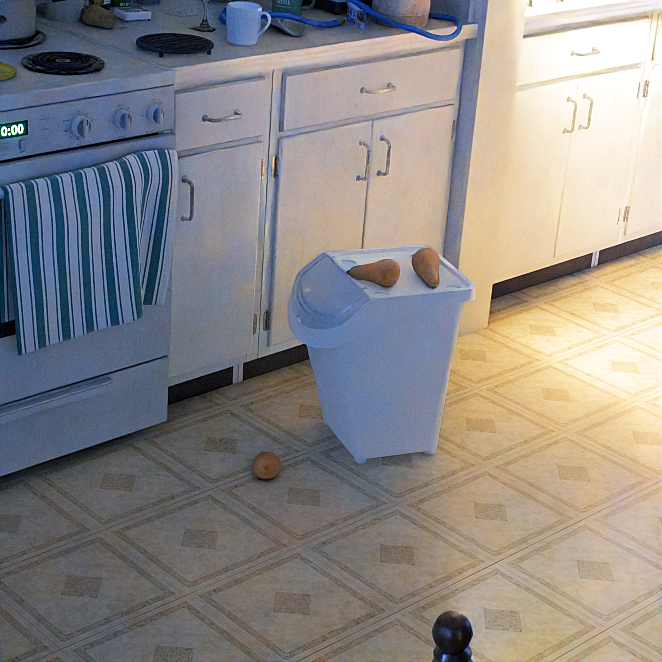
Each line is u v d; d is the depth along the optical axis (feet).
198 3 12.974
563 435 12.546
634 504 11.569
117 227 10.650
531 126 14.159
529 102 14.012
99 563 10.320
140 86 10.649
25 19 11.150
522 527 11.141
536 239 14.845
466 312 14.208
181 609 9.890
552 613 10.141
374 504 11.300
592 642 9.866
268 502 11.221
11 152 10.115
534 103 14.069
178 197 11.461
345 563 10.531
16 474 11.344
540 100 14.116
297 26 12.239
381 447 11.835
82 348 11.077
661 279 16.013
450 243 13.892
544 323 14.701
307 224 12.536
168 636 9.609
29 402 10.895
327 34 12.227
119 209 10.614
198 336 12.119
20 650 9.370
